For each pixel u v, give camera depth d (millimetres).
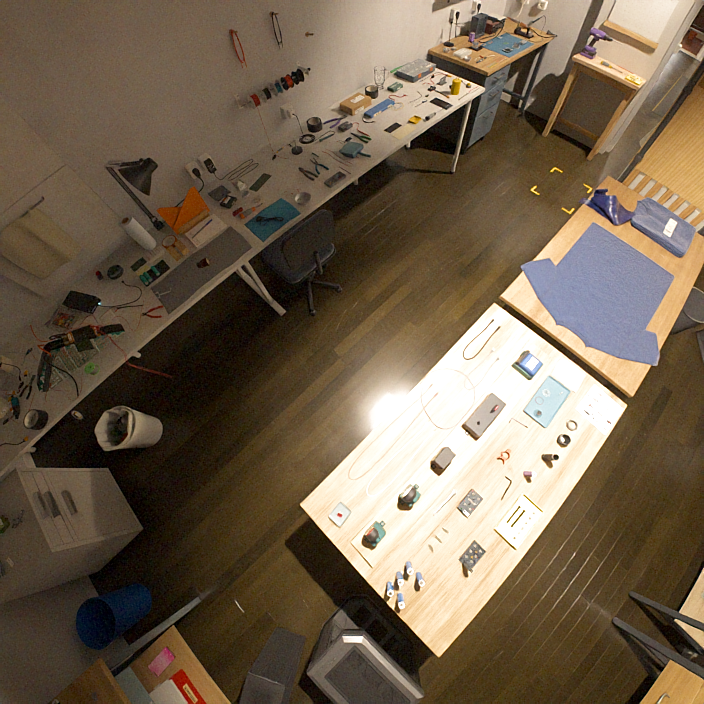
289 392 1999
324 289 2271
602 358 1168
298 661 1424
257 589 1594
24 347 1423
